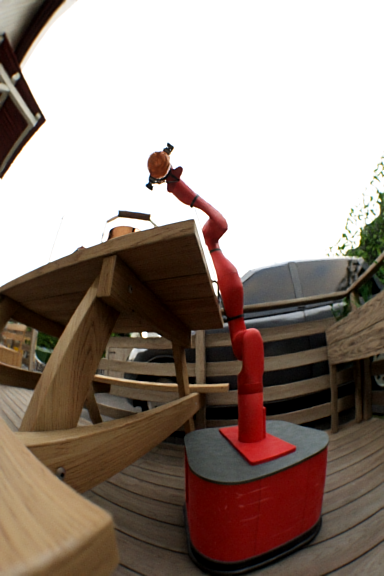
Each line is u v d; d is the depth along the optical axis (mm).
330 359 1056
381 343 516
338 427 923
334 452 634
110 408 1468
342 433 801
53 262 419
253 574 159
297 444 392
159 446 1173
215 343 1460
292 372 1348
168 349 1696
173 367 1475
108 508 408
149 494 567
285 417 1125
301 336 1300
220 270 675
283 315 1558
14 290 520
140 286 461
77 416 239
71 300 600
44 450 130
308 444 366
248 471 317
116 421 323
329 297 1243
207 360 1565
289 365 1250
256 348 574
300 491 269
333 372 1013
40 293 544
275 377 1377
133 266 407
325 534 190
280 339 1335
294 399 1265
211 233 722
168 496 570
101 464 221
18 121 944
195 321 810
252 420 495
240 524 240
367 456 423
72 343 262
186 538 314
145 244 341
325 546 148
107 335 364
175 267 415
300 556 161
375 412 801
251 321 1617
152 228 348
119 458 272
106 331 362
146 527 360
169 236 330
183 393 890
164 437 489
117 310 405
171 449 1134
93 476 195
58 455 148
